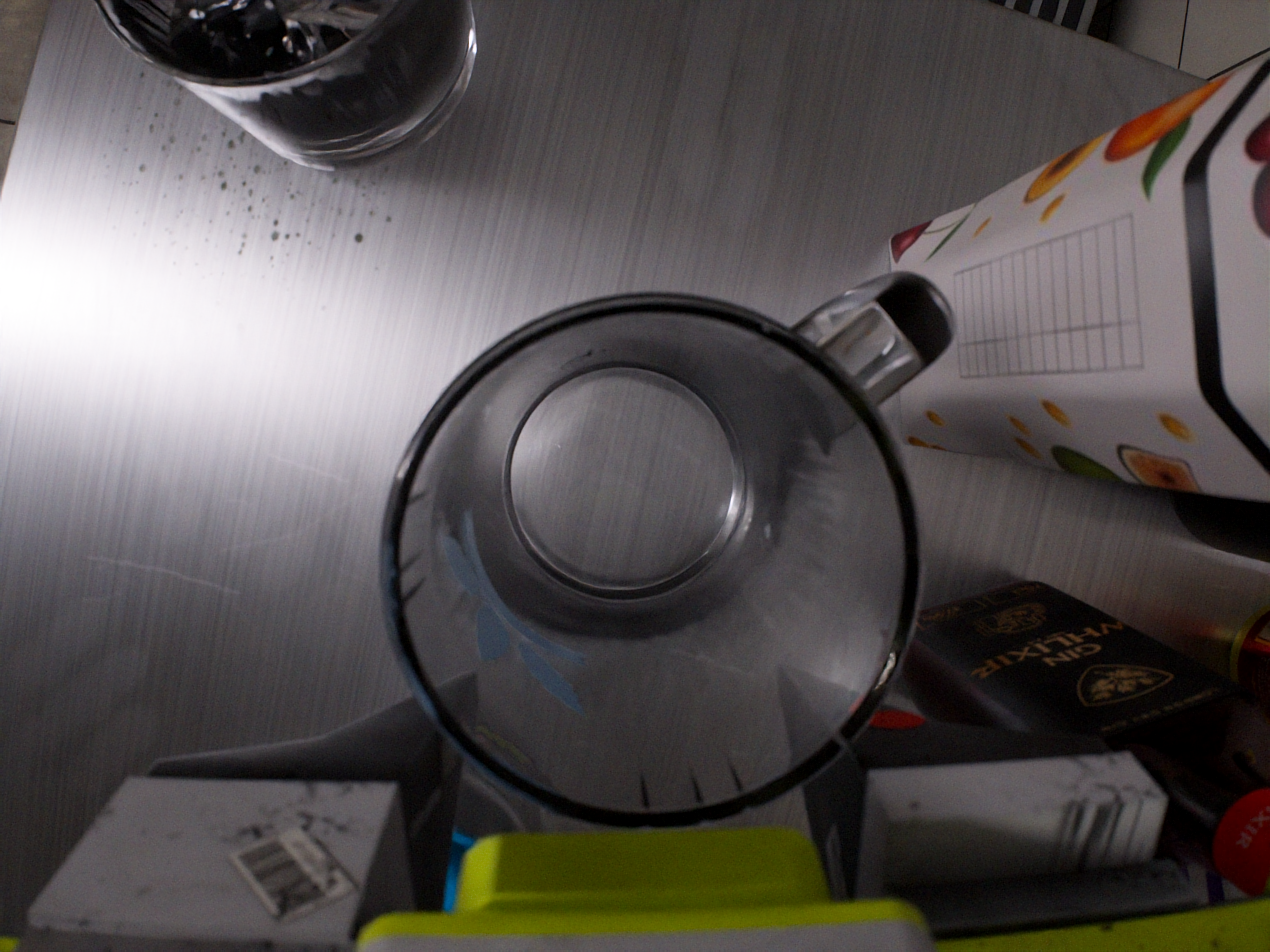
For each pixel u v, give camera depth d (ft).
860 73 0.970
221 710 0.996
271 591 0.988
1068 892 0.369
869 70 0.970
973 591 1.020
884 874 0.378
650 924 0.275
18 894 1.003
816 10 0.963
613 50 0.958
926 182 0.982
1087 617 0.842
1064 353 0.594
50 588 0.977
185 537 0.980
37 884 1.003
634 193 0.971
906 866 0.377
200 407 0.969
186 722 0.995
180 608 0.985
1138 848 0.380
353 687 1.000
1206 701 0.628
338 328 0.969
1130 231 0.503
